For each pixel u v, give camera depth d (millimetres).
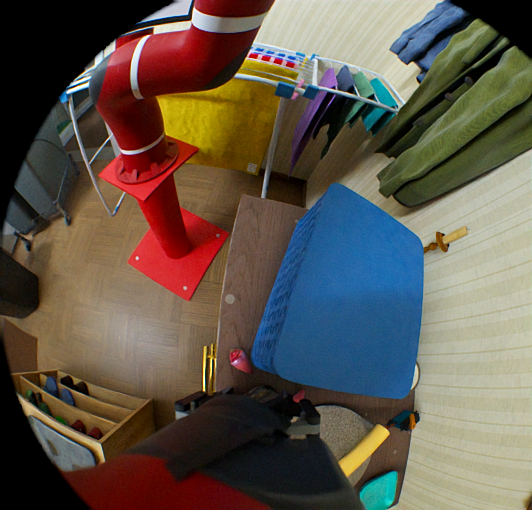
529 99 73
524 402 159
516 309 214
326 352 193
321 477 51
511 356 207
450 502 179
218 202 1120
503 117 128
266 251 317
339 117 605
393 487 273
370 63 519
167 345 826
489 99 121
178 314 889
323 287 210
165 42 83
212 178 1137
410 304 260
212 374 519
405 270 273
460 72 146
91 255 699
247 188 1226
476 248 298
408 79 430
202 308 951
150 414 646
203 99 404
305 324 192
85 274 664
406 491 285
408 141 307
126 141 253
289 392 276
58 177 406
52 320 482
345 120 552
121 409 484
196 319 924
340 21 318
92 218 721
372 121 498
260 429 76
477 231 296
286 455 67
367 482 269
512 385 190
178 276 920
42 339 403
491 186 257
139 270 828
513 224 223
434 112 228
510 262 231
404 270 272
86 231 693
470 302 302
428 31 144
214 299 989
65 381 400
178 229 730
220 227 1092
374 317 228
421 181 311
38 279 438
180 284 916
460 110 174
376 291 239
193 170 1091
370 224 266
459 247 335
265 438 75
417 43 191
